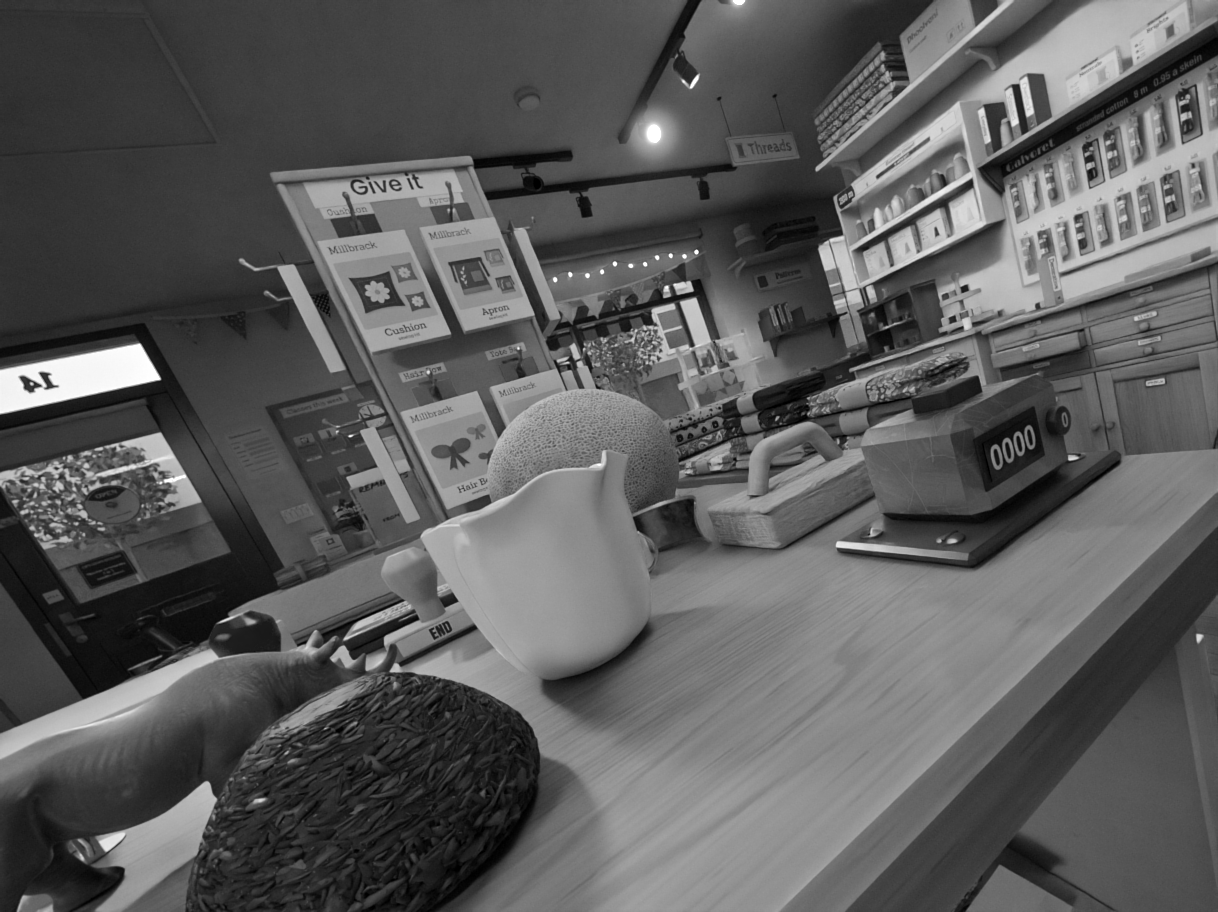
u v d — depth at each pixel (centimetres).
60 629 281.2
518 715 15.9
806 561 25.8
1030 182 238.4
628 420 39.9
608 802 13.8
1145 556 16.0
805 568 25.0
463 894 12.4
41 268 230.4
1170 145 200.0
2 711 251.6
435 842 11.7
